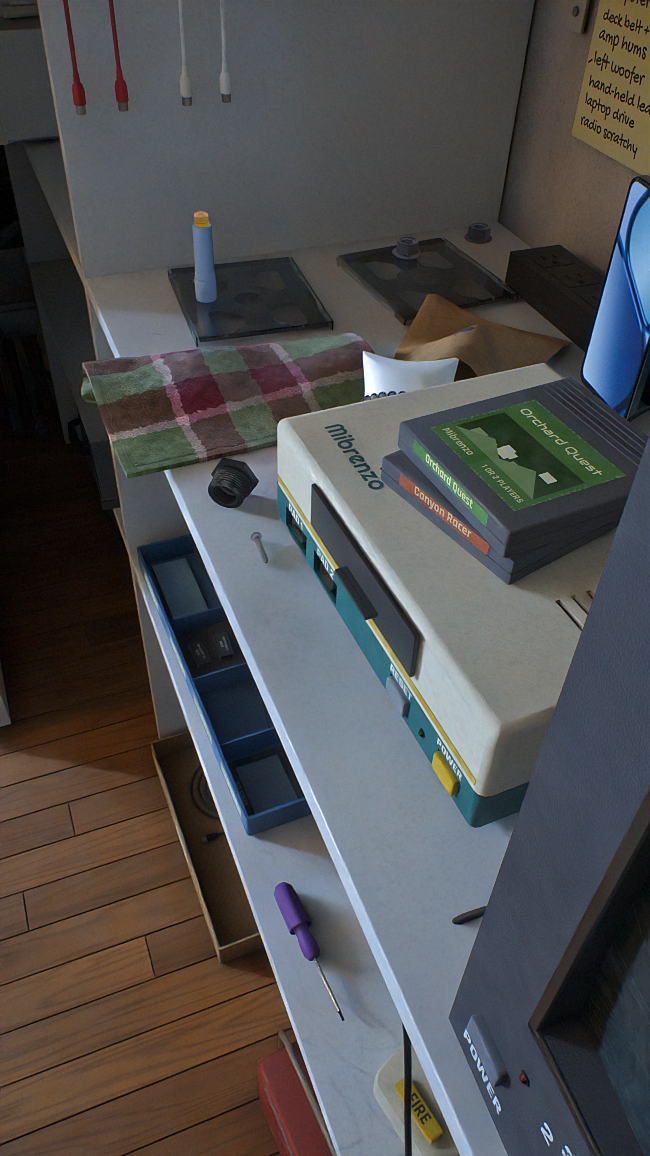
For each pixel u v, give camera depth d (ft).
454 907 1.320
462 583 1.438
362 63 2.673
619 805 0.654
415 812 1.435
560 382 1.684
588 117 2.630
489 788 1.315
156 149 2.619
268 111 2.665
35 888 4.004
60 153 3.595
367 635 1.598
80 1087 3.425
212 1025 3.603
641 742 0.609
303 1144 2.910
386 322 2.635
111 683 4.876
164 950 3.818
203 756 2.906
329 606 1.769
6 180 5.970
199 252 2.519
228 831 2.711
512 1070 0.990
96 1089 3.421
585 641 0.650
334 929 2.498
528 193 3.020
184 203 2.754
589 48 2.580
